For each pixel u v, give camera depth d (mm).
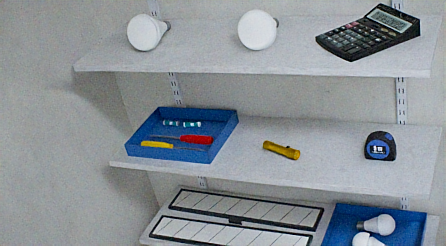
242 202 1736
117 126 1773
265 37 1192
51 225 1521
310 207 1648
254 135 1503
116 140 1772
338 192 1641
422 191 1180
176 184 1918
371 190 1226
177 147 1500
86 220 1658
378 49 1105
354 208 1580
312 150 1391
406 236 1478
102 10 1613
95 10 1623
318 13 1343
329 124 1473
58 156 1533
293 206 1671
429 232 1475
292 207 1668
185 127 1607
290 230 1601
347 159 1331
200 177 1830
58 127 1527
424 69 1015
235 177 1377
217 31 1373
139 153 1519
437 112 1360
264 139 1477
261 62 1176
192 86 1639
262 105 1574
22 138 1407
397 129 1390
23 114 1405
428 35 1128
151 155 1503
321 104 1490
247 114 1614
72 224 1601
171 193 1957
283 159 1385
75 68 1389
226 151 1466
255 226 1646
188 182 1887
